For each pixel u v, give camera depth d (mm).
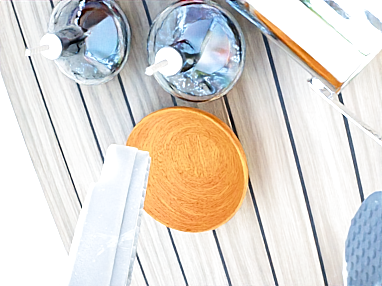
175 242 529
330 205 450
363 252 140
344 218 448
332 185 443
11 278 547
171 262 540
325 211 453
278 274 493
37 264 589
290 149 448
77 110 524
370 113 411
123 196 114
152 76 479
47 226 603
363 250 141
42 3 500
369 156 422
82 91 515
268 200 472
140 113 496
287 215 470
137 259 558
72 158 547
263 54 431
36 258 589
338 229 454
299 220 466
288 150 449
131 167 120
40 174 573
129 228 109
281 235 478
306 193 456
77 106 523
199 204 475
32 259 583
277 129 447
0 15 526
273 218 476
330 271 470
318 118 430
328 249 464
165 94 479
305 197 458
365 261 137
